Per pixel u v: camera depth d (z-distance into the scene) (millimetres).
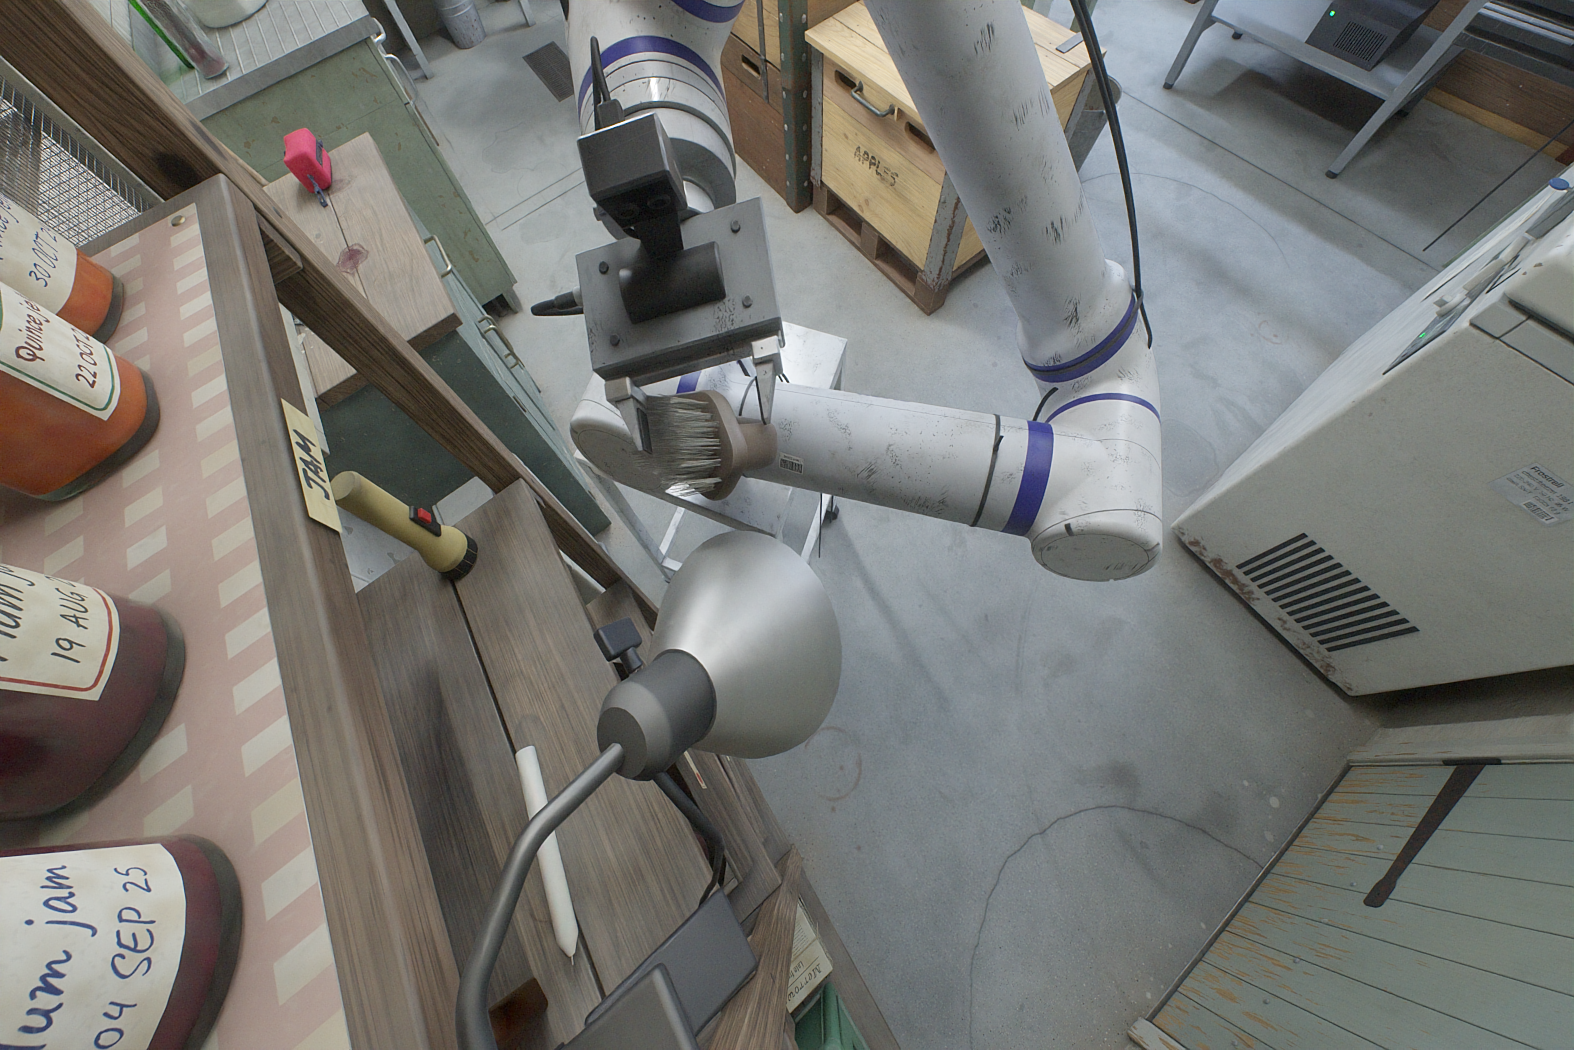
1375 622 1085
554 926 451
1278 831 1162
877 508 1573
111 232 310
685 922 184
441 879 492
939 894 1180
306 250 385
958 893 1177
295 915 155
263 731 178
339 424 904
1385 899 891
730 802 841
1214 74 2221
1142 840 1182
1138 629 1362
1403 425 887
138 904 133
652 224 258
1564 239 678
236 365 253
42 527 224
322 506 228
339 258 975
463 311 1133
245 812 168
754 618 230
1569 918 685
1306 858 1083
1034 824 1215
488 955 136
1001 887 1174
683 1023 111
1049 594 1421
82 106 278
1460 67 1930
